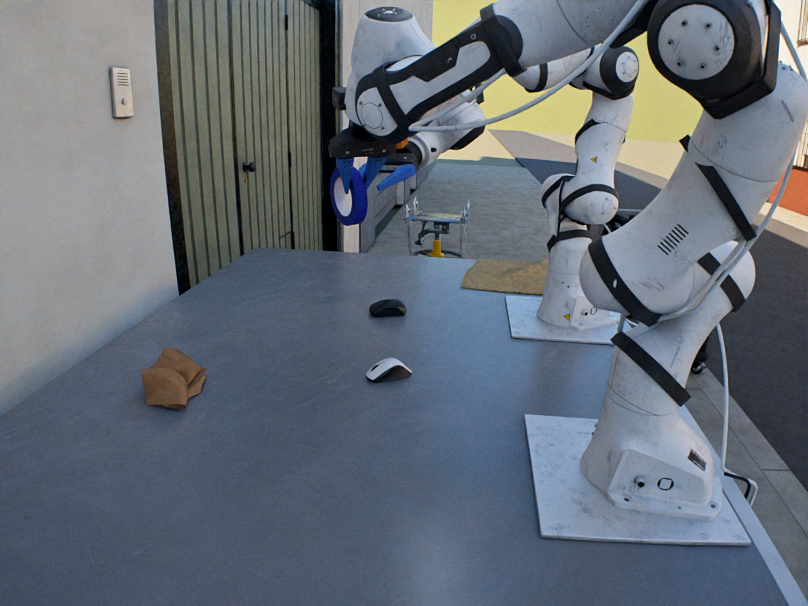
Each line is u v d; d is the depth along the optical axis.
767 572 0.588
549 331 1.313
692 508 0.689
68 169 1.197
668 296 0.623
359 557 0.634
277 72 2.840
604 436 0.746
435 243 3.034
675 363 0.660
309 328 1.317
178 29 1.824
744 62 0.402
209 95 2.119
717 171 0.508
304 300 1.508
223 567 0.606
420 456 0.836
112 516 0.672
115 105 1.331
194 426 0.892
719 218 0.535
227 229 2.429
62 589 0.547
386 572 0.612
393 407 0.976
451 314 1.432
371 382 1.064
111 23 1.275
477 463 0.821
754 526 0.672
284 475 0.780
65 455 0.788
